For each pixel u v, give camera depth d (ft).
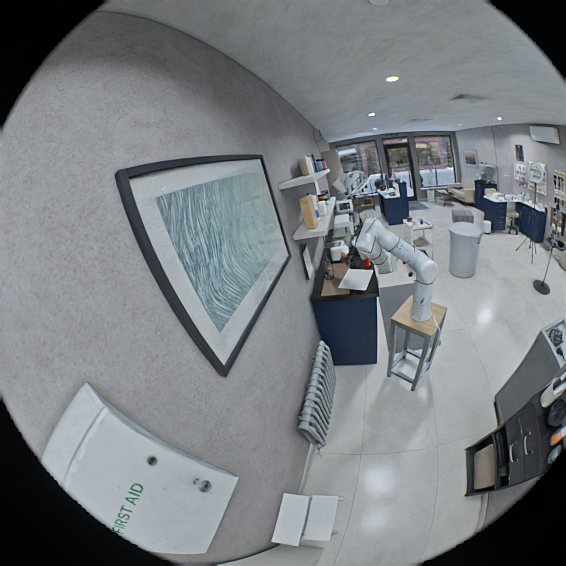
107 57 0.407
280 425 2.610
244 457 1.623
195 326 1.483
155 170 1.195
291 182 3.777
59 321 0.502
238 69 2.499
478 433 2.259
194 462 0.708
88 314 0.707
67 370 0.458
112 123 0.780
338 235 6.905
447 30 0.977
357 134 17.080
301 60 2.880
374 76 3.948
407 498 1.687
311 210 4.227
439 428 3.045
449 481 1.557
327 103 6.423
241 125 2.629
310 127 9.396
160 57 0.954
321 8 1.163
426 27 1.157
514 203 9.416
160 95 1.148
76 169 0.604
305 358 4.190
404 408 4.027
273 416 2.482
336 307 4.906
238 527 0.821
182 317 1.372
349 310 4.863
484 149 11.412
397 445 3.153
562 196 3.567
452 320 5.971
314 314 5.301
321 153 11.369
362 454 3.255
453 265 7.932
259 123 3.273
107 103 0.667
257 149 3.120
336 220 8.142
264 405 2.334
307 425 2.715
